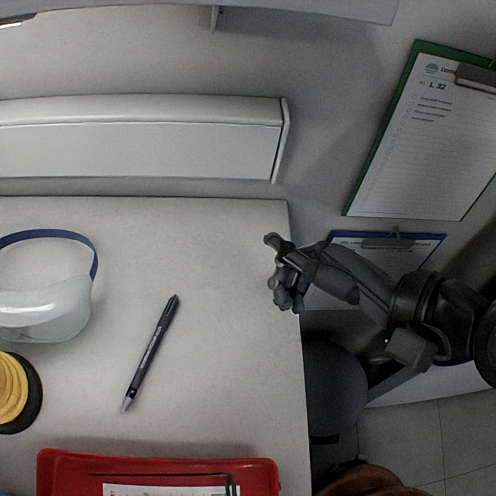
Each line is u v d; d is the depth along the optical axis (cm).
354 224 68.8
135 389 45.7
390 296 31.2
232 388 48.0
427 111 46.6
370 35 38.9
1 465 39.6
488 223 69.5
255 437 45.3
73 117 42.3
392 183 58.2
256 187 60.0
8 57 38.5
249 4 16.9
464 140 50.5
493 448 127.5
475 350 25.0
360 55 41.2
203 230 58.4
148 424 44.9
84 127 43.2
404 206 62.9
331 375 101.2
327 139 52.1
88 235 56.4
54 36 37.3
